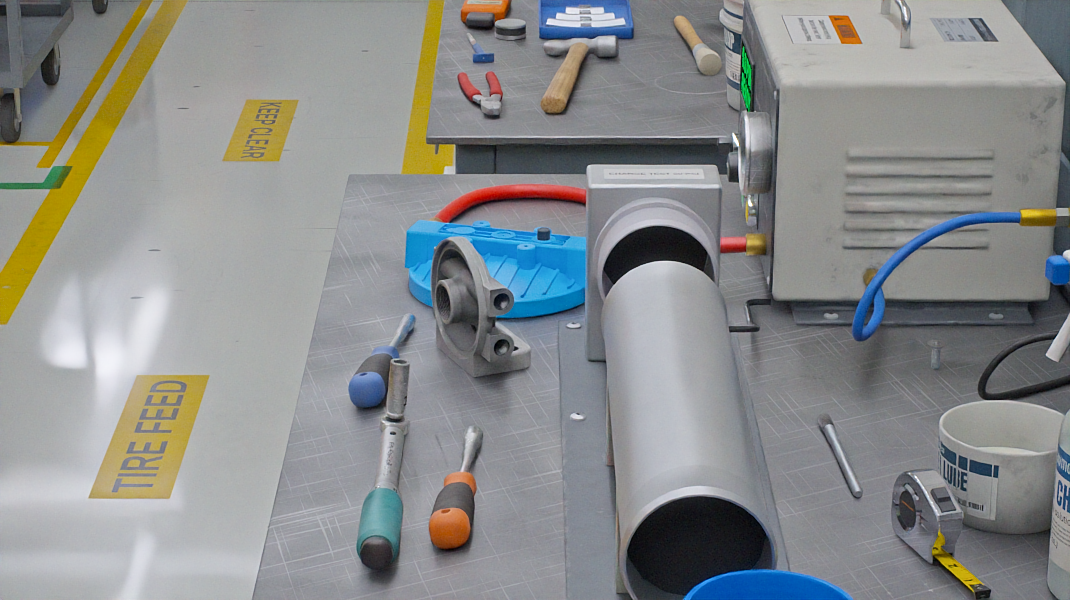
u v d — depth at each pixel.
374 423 2.135
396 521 1.886
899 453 2.077
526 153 3.083
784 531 1.934
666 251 2.207
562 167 3.090
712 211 2.195
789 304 2.416
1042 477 1.912
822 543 1.914
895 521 1.924
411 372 2.246
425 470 2.042
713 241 2.173
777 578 1.598
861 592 1.836
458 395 2.195
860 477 2.031
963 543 1.914
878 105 2.316
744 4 2.666
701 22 3.584
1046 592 1.836
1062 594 1.812
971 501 1.931
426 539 1.919
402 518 1.955
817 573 1.865
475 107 3.155
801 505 1.979
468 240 2.427
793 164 2.336
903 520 1.910
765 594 1.603
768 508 1.950
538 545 1.909
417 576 1.859
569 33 3.486
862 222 2.354
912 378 2.235
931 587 1.844
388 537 1.855
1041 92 2.312
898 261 2.210
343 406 2.171
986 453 1.908
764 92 2.441
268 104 6.469
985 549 1.904
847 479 2.013
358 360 2.274
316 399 2.186
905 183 2.343
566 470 2.018
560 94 3.126
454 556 1.891
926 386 2.217
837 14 2.558
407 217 2.669
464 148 3.076
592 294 2.222
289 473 2.036
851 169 2.335
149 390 4.611
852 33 2.480
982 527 1.933
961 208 2.349
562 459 2.043
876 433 2.117
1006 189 2.345
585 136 3.035
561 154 3.084
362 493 1.999
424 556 1.891
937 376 2.240
